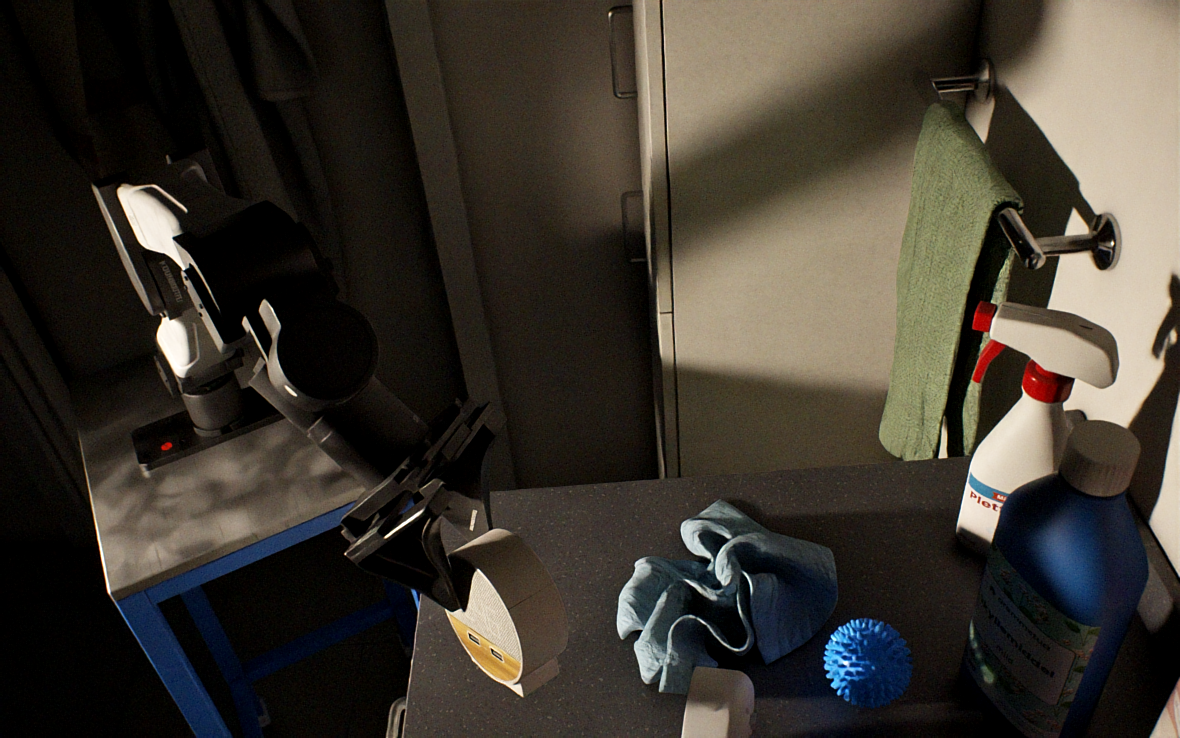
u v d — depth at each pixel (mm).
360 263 1882
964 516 852
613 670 810
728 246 1265
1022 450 779
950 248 993
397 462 641
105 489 1123
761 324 1343
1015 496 648
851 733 752
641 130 1466
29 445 1999
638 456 2084
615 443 2059
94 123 1687
